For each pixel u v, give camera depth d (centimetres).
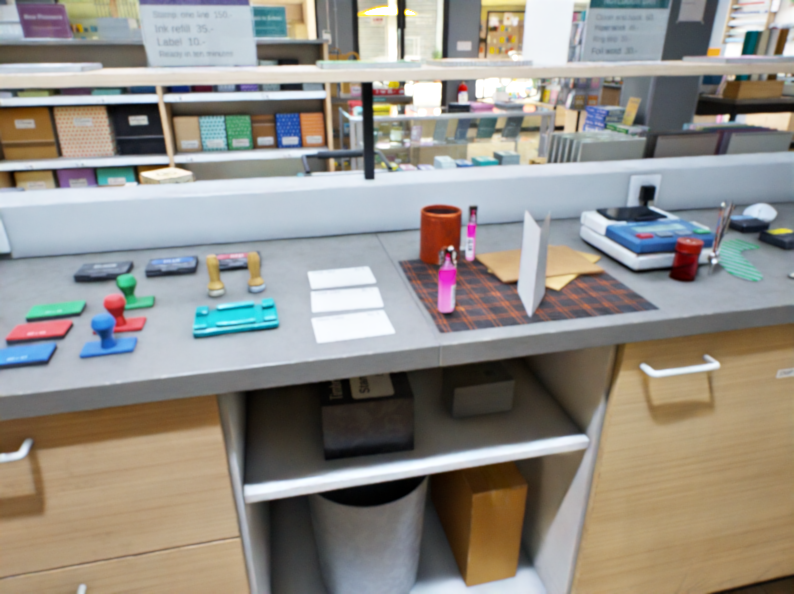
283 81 105.9
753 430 108.1
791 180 148.6
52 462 77.8
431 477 153.9
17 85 96.9
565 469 114.6
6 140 271.4
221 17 109.3
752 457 111.5
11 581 84.8
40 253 115.0
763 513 120.5
